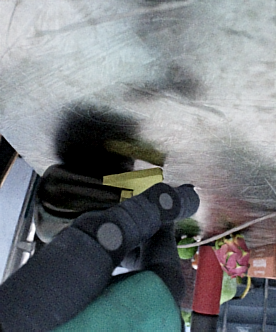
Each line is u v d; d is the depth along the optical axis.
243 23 0.086
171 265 0.111
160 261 0.115
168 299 0.094
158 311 0.087
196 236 0.601
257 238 0.512
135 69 0.123
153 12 0.090
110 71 0.128
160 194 0.134
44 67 0.132
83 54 0.119
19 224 1.793
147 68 0.121
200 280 0.599
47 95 0.157
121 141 0.201
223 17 0.086
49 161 0.278
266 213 0.319
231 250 0.456
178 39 0.100
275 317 2.396
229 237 0.476
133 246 0.116
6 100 0.170
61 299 0.076
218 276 0.590
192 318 0.572
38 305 0.072
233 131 0.157
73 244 0.094
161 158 0.217
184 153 0.200
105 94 0.147
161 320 0.087
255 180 0.223
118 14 0.094
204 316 0.550
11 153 1.685
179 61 0.112
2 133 0.228
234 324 2.335
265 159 0.182
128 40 0.106
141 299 0.087
